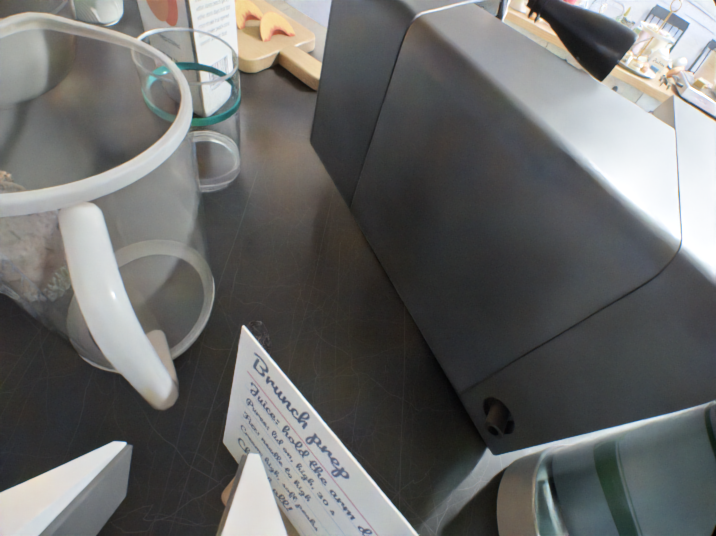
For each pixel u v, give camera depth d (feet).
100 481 0.231
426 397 0.778
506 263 0.544
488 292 0.592
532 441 0.601
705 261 0.370
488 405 0.694
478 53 0.557
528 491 0.592
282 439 0.440
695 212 0.436
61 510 0.201
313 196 1.078
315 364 0.758
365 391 0.750
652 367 0.408
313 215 1.029
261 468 0.269
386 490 0.647
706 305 0.356
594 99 0.590
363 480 0.349
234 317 0.774
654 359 0.404
